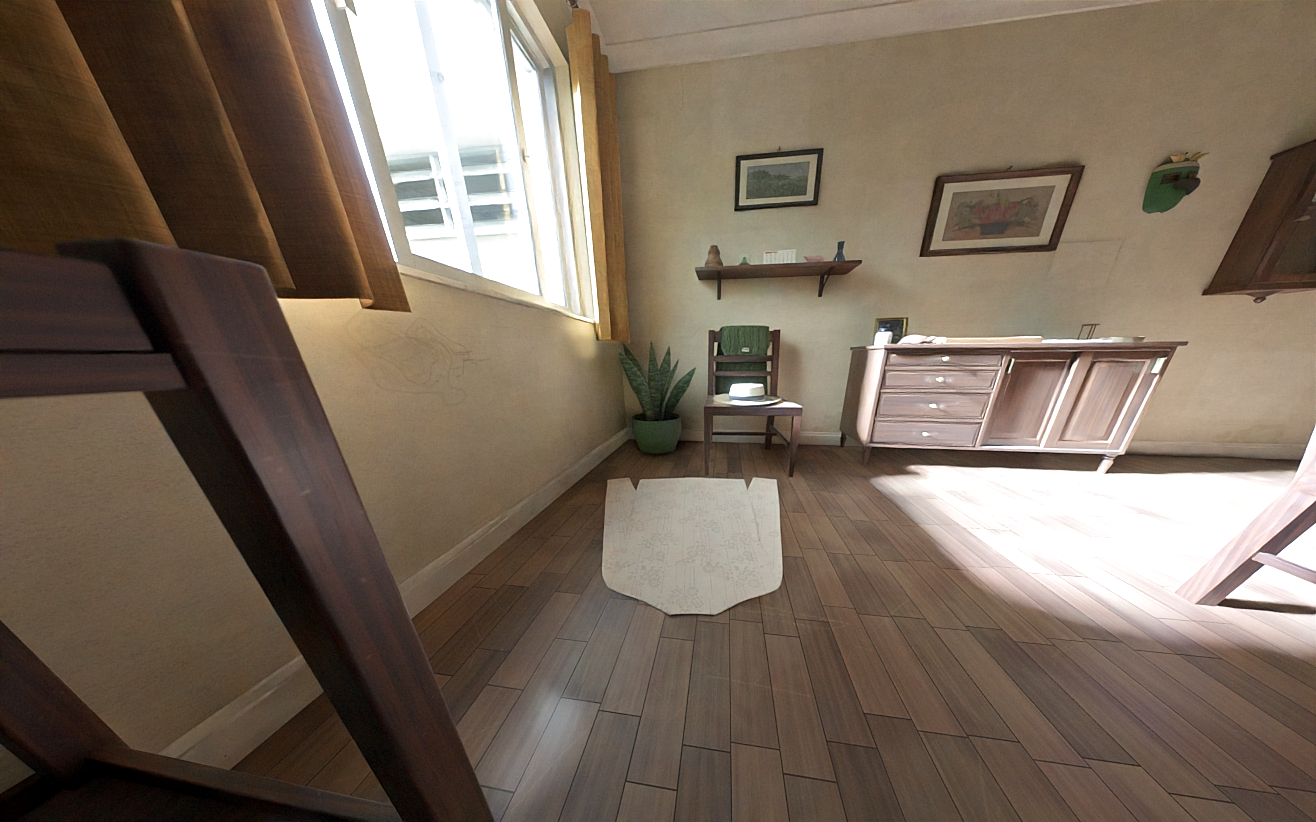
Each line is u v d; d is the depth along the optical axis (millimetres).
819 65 1341
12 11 216
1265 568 775
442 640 588
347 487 142
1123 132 1285
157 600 355
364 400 552
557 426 1194
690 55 1373
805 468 1488
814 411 1838
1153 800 372
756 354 1544
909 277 1553
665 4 1208
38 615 293
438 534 706
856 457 1648
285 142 363
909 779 391
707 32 1305
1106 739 431
